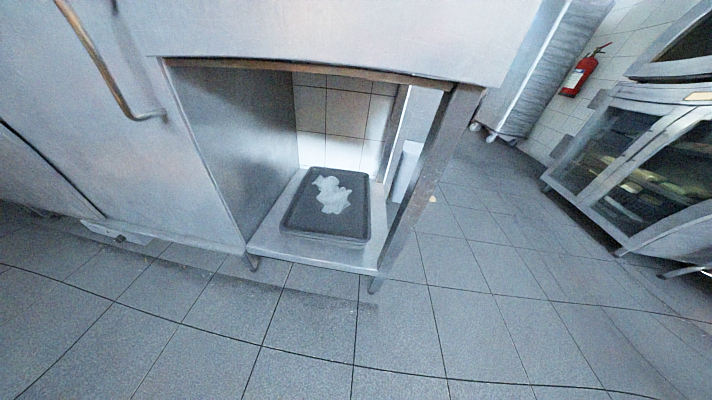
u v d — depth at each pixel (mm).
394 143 824
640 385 455
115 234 616
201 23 181
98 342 444
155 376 414
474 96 208
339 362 492
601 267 824
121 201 500
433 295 669
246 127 468
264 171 604
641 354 518
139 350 449
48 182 464
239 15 174
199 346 481
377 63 189
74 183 480
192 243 556
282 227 537
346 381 459
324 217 613
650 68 755
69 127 334
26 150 381
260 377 448
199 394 403
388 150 777
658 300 687
